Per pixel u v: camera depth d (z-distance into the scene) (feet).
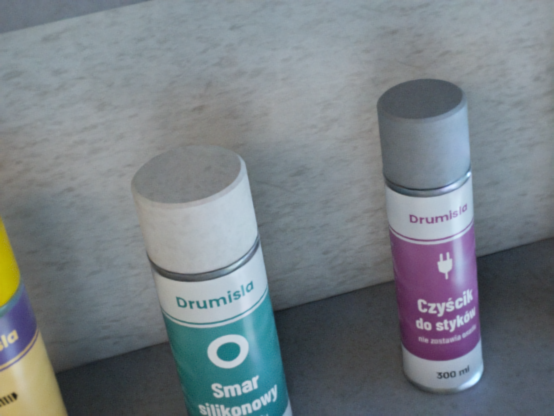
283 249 2.648
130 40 2.283
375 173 2.600
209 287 2.051
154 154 2.432
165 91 2.361
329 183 2.583
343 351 2.582
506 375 2.449
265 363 2.204
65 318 2.597
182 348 2.164
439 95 2.115
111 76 2.314
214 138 2.448
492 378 2.447
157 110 2.379
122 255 2.546
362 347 2.585
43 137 2.347
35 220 2.444
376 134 2.546
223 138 2.453
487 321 2.601
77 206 2.452
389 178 2.171
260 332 2.163
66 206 2.445
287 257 2.663
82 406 2.553
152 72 2.331
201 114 2.409
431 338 2.341
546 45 2.535
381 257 2.733
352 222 2.657
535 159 2.693
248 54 2.364
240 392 2.200
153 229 2.008
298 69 2.411
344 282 2.745
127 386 2.587
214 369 2.162
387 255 2.735
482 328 2.583
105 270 2.556
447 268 2.238
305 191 2.578
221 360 2.149
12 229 2.442
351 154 2.557
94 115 2.350
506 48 2.513
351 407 2.432
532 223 2.794
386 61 2.454
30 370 2.132
